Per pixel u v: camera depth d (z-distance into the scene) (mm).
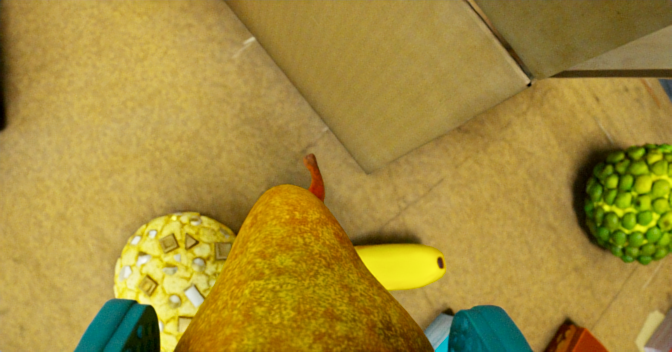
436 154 369
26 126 310
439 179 366
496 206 372
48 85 318
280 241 109
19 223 298
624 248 334
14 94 311
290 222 113
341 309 93
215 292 106
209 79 343
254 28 337
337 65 264
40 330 290
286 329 87
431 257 293
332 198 347
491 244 366
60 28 326
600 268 385
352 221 347
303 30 268
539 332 363
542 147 391
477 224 367
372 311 95
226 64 347
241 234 118
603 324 377
